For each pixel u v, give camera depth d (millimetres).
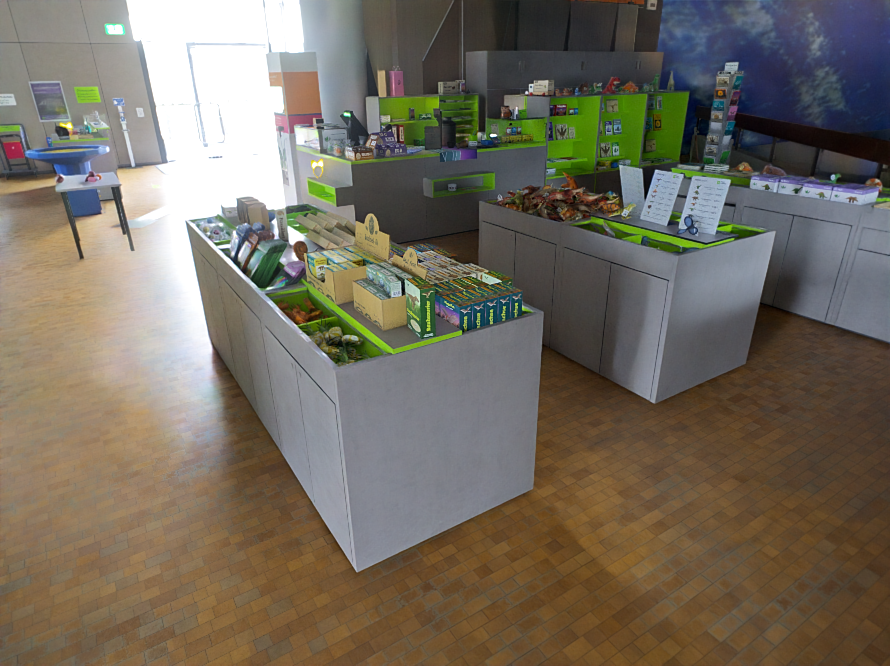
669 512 2499
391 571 2225
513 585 2155
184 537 2407
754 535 2368
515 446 2451
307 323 2267
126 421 3232
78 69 11647
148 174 11662
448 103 8378
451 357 2080
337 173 6249
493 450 2383
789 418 3157
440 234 6791
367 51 8262
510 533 2399
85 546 2369
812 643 1919
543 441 2995
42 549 2357
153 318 4621
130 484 2728
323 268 2465
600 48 10284
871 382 3504
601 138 8026
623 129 8299
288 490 2671
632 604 2070
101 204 8910
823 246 4177
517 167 7066
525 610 2054
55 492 2683
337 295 2298
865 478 2686
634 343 3301
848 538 2345
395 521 2214
